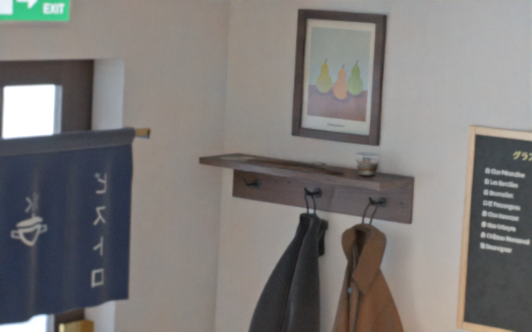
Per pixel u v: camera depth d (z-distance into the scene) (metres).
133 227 4.531
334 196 4.611
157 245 4.636
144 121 4.523
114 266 4.374
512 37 4.270
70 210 4.175
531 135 4.230
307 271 4.571
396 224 4.520
